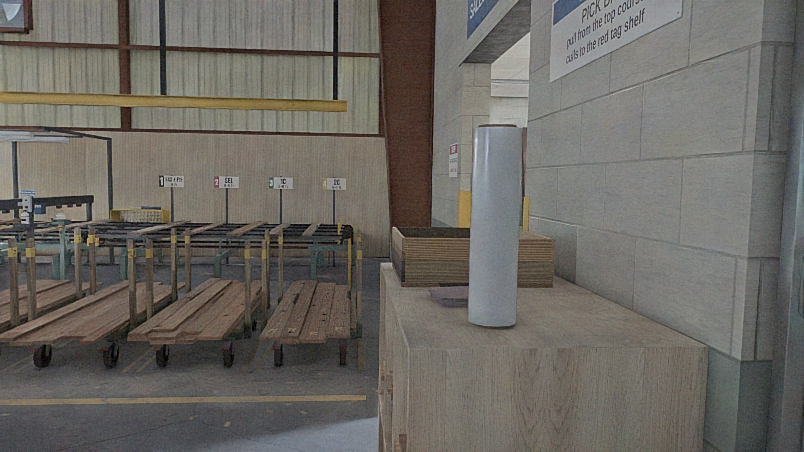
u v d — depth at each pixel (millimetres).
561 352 1195
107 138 9979
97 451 3268
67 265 9946
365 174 11577
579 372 1202
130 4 11132
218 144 11309
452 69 4449
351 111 11619
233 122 11461
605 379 1207
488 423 1195
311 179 11503
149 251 4776
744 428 1132
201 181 11341
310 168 11484
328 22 11441
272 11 11345
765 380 1127
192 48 11130
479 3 3490
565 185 2054
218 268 7846
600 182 1763
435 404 1183
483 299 1331
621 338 1271
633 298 1549
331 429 3607
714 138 1208
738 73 1134
